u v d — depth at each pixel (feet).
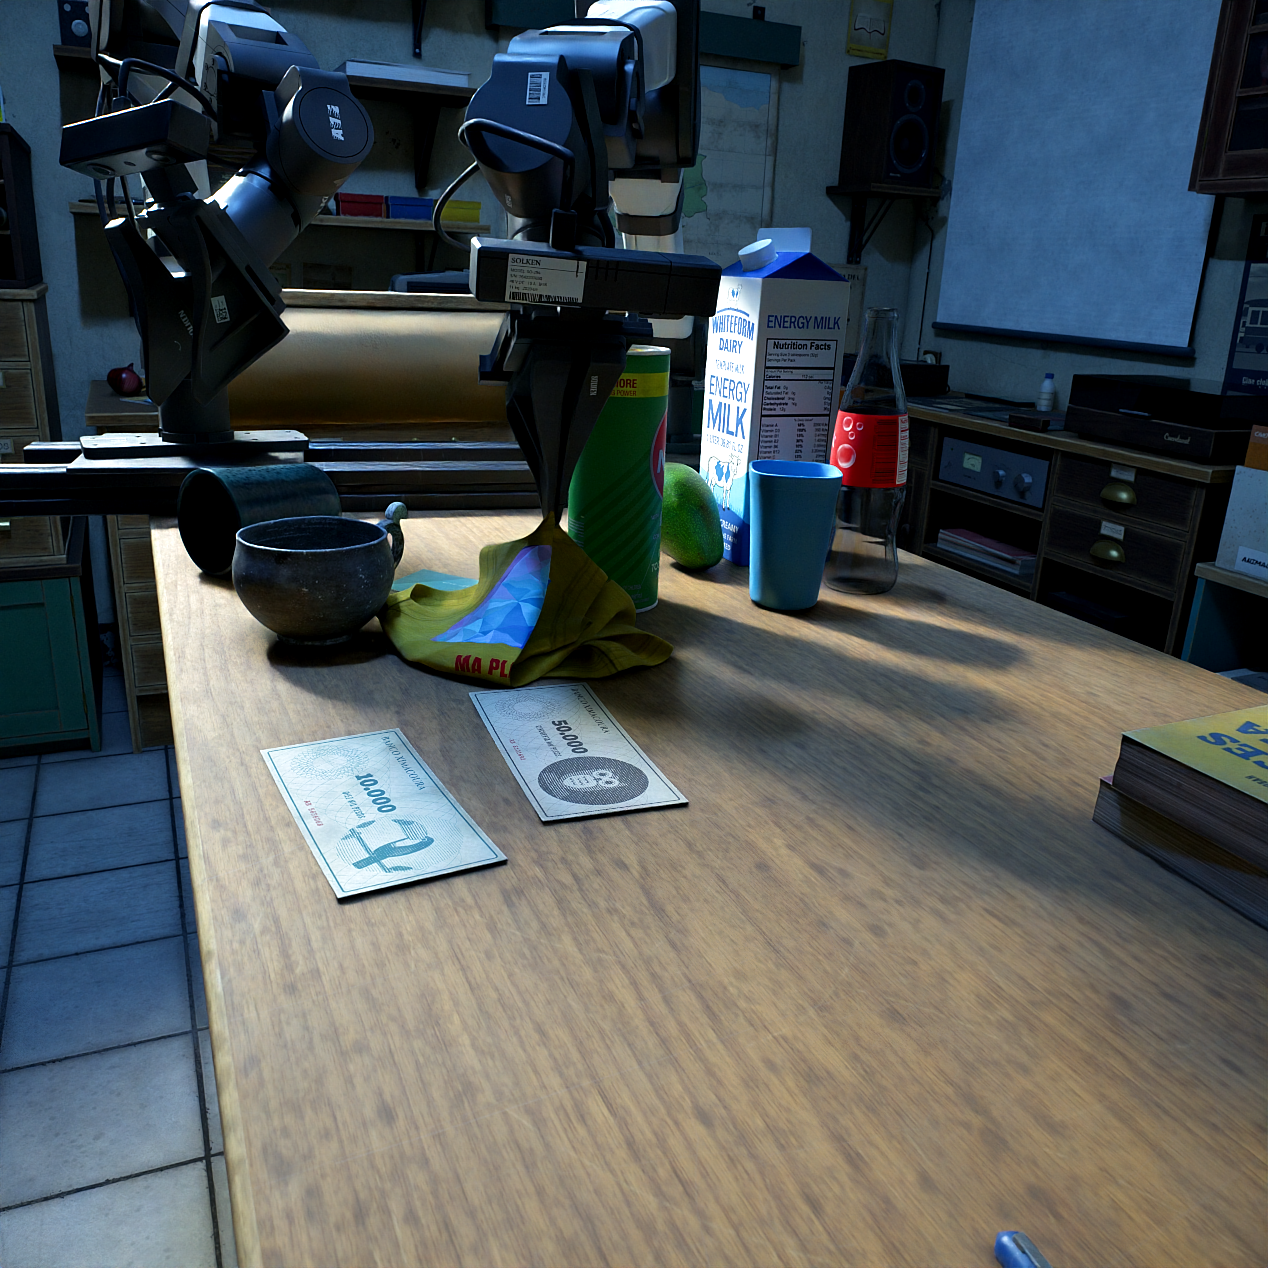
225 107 2.512
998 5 11.050
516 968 1.234
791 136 11.729
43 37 8.801
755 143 11.503
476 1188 0.937
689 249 11.547
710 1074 1.085
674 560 2.987
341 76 2.418
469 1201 0.924
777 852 1.508
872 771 1.769
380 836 1.495
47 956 6.224
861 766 1.785
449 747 1.783
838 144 11.983
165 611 2.383
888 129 11.249
